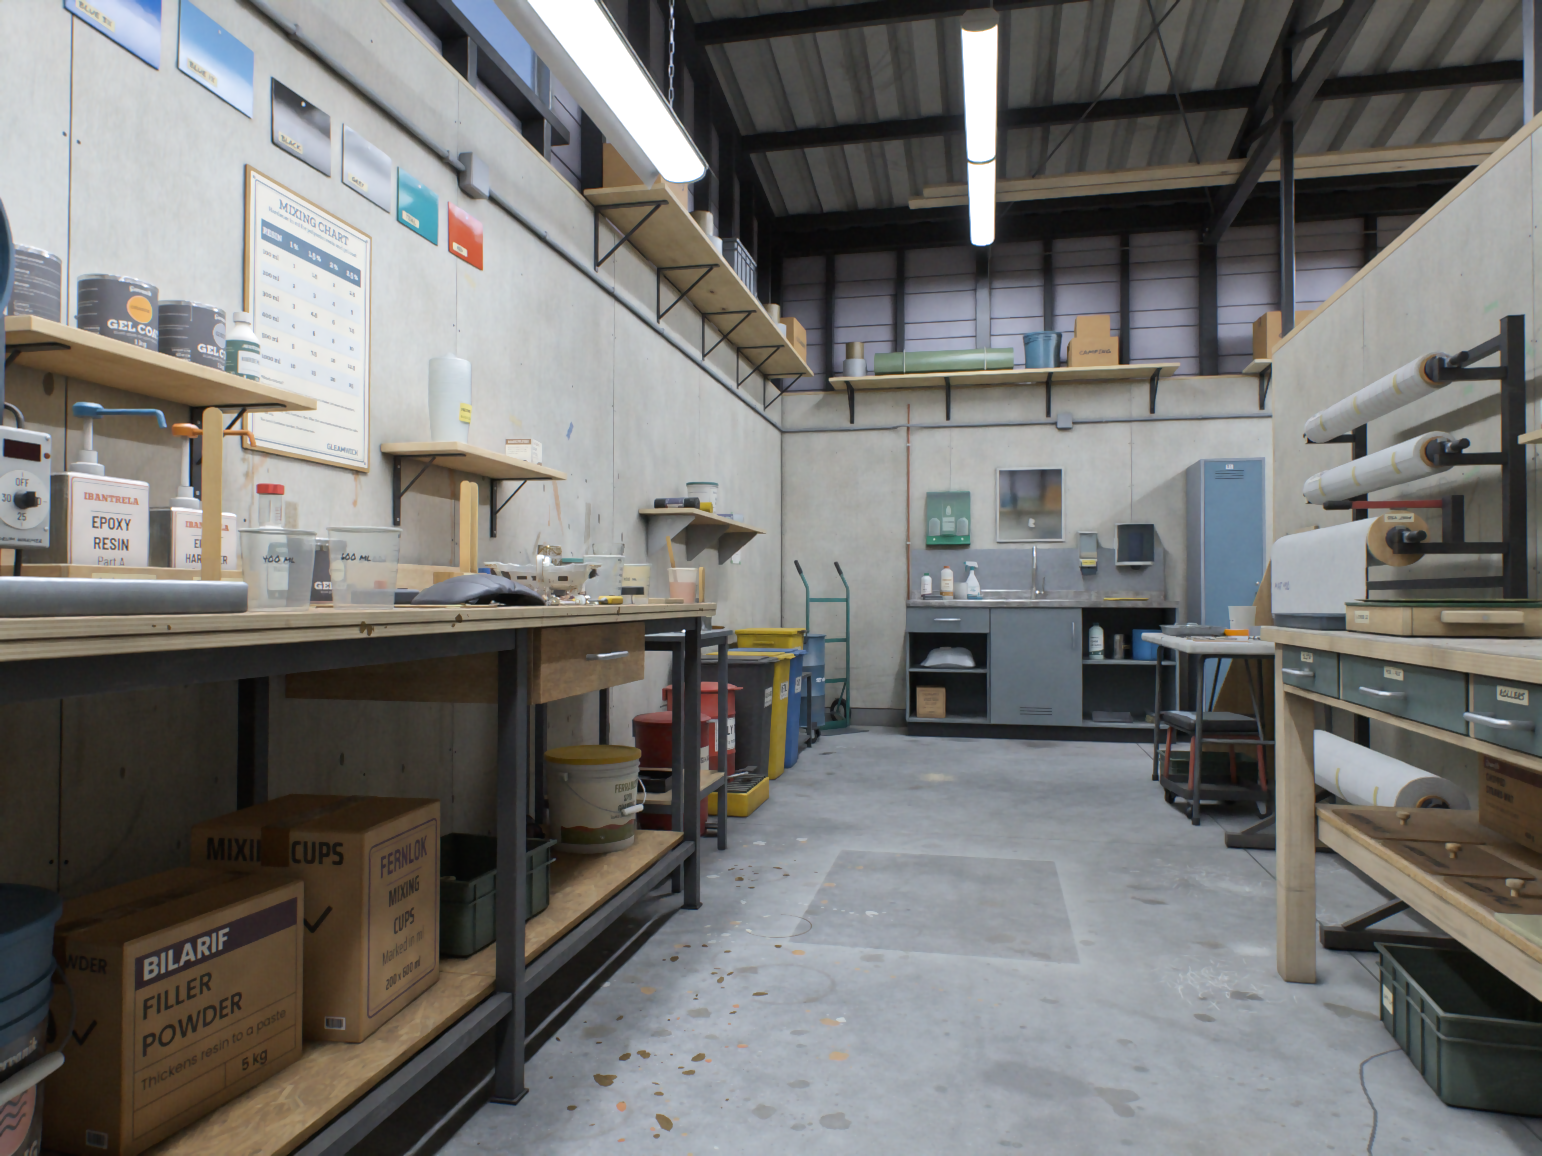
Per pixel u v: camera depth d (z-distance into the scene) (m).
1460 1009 2.115
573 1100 1.817
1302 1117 1.764
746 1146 1.666
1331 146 6.182
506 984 1.811
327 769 2.281
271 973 1.452
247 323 1.868
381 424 2.487
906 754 5.831
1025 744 6.240
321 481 2.262
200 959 1.335
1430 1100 1.825
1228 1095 1.841
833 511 7.227
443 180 2.772
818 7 5.033
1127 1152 1.651
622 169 3.769
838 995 2.299
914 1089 1.861
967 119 4.816
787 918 2.849
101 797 1.700
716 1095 1.837
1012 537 6.944
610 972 2.437
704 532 4.992
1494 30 5.154
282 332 2.127
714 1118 1.756
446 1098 1.823
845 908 2.942
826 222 7.032
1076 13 5.022
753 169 6.445
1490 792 2.155
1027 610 6.404
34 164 1.582
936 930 2.750
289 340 2.149
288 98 2.150
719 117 5.792
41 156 1.594
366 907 1.574
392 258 2.534
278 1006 1.464
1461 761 3.054
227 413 1.959
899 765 5.448
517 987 1.815
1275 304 6.740
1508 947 1.507
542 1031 2.105
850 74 5.579
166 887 1.466
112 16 1.717
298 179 2.188
